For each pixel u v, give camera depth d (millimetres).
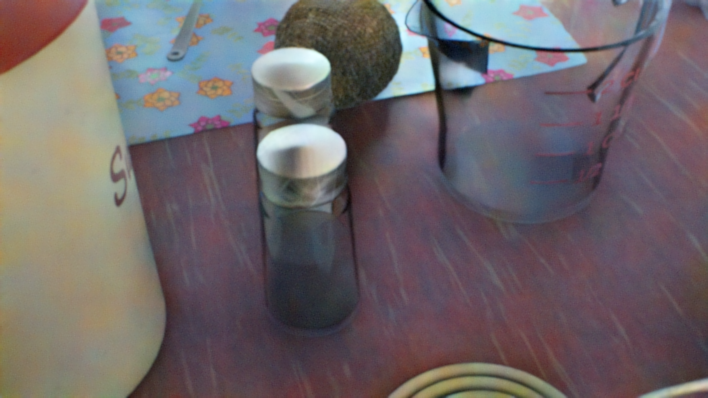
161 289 391
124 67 547
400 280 412
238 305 400
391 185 462
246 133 496
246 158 479
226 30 578
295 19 471
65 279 301
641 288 408
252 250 426
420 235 434
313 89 374
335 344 383
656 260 422
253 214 446
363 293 406
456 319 394
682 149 487
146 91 524
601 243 430
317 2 471
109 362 340
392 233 435
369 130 498
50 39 252
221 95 522
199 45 565
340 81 469
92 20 282
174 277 413
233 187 461
